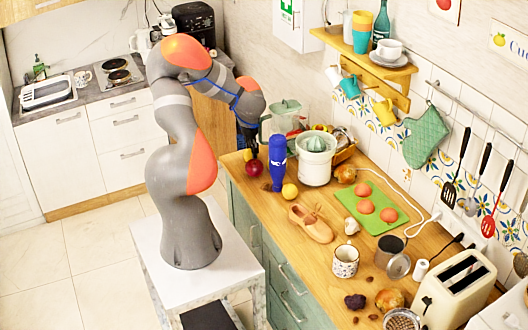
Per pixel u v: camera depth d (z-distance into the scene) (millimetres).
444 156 1636
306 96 2531
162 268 1627
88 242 2837
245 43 3112
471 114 1451
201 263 1625
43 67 2722
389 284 1530
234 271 1621
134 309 2429
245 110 1800
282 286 1904
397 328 1381
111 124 2805
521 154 1285
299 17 2069
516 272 1331
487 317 1081
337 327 1424
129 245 2829
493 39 1259
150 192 1478
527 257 1269
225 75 1714
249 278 1604
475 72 1389
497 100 1334
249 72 3193
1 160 2566
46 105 2631
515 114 1278
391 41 1643
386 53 1590
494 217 1463
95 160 2883
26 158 2617
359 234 1729
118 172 3018
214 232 1668
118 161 2973
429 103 1635
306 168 1903
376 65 1633
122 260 2724
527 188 1223
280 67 2724
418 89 1669
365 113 2040
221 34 3434
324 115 2410
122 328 2318
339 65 2007
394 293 1420
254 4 2798
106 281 2583
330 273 1579
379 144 2010
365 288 1520
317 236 1686
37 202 2853
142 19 3072
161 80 1548
